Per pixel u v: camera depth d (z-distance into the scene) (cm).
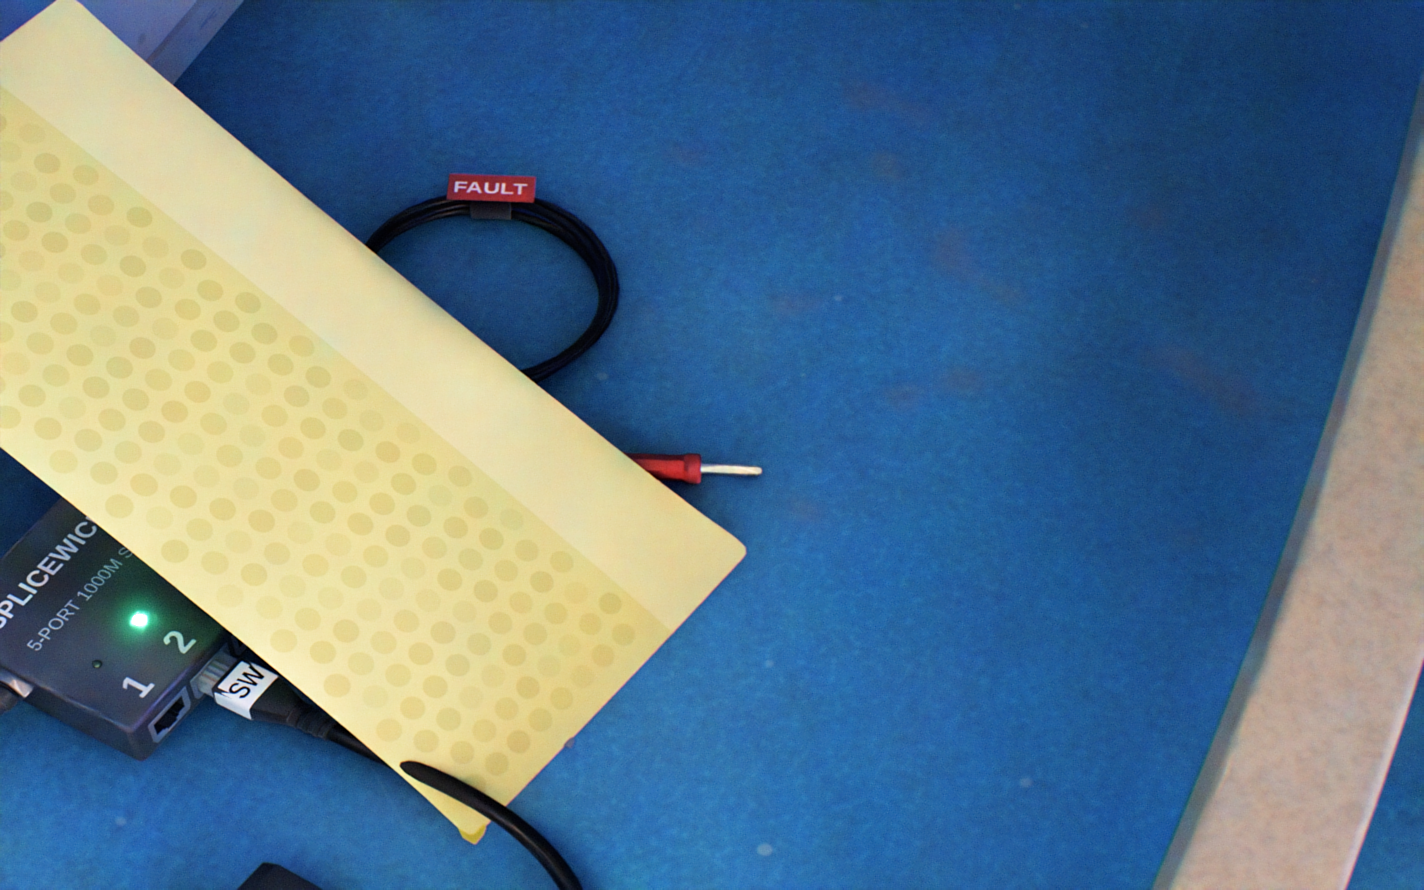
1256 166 71.6
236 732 63.3
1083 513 64.4
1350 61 74.1
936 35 76.6
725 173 73.7
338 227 64.3
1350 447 51.3
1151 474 64.9
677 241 72.2
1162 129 73.0
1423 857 56.2
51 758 63.4
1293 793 46.1
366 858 60.6
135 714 61.1
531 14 79.0
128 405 60.8
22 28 63.7
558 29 78.4
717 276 71.1
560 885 58.6
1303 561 49.7
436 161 75.3
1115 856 57.7
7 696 62.8
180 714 62.9
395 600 61.2
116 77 63.7
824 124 74.5
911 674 61.9
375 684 60.7
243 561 60.5
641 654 63.2
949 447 66.3
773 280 70.8
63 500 65.6
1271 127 72.6
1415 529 49.7
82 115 63.0
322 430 61.8
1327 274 68.6
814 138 74.2
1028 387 67.3
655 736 61.8
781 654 62.8
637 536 63.9
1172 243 70.0
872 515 65.2
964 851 58.5
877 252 71.1
